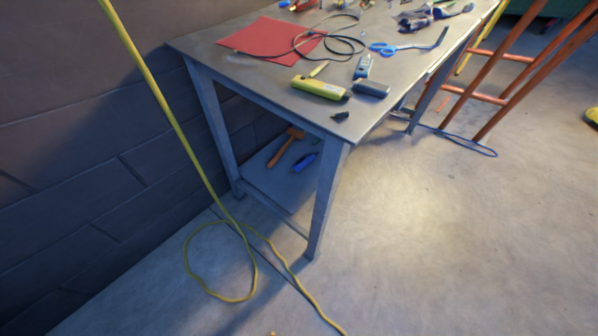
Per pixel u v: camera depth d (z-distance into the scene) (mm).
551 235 1320
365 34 803
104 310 1077
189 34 784
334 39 781
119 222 981
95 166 804
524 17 1301
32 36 581
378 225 1324
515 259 1233
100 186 847
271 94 577
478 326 1052
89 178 807
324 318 1030
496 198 1456
